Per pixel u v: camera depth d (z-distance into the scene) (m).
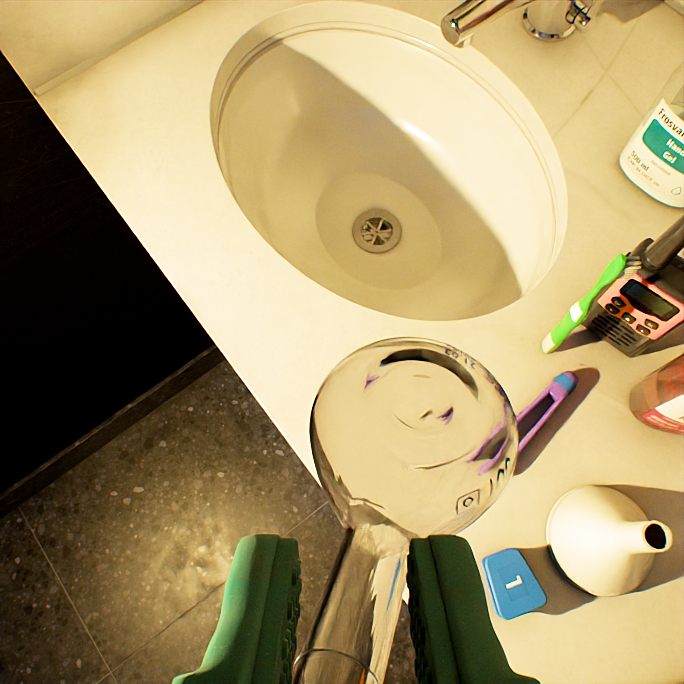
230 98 0.695
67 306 0.985
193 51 0.662
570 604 0.467
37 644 1.341
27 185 0.748
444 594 0.099
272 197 0.760
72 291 0.963
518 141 0.672
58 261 0.889
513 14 0.665
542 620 0.464
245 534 1.405
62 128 0.633
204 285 0.568
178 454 1.472
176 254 0.579
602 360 0.531
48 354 1.055
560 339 0.494
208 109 0.635
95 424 1.388
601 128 0.611
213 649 0.088
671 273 0.430
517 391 0.524
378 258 0.769
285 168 0.780
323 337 0.546
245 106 0.727
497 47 0.650
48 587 1.380
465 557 0.108
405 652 1.312
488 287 0.700
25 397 1.115
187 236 0.586
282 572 0.105
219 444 1.477
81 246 0.895
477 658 0.085
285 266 0.571
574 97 0.625
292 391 0.531
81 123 0.635
